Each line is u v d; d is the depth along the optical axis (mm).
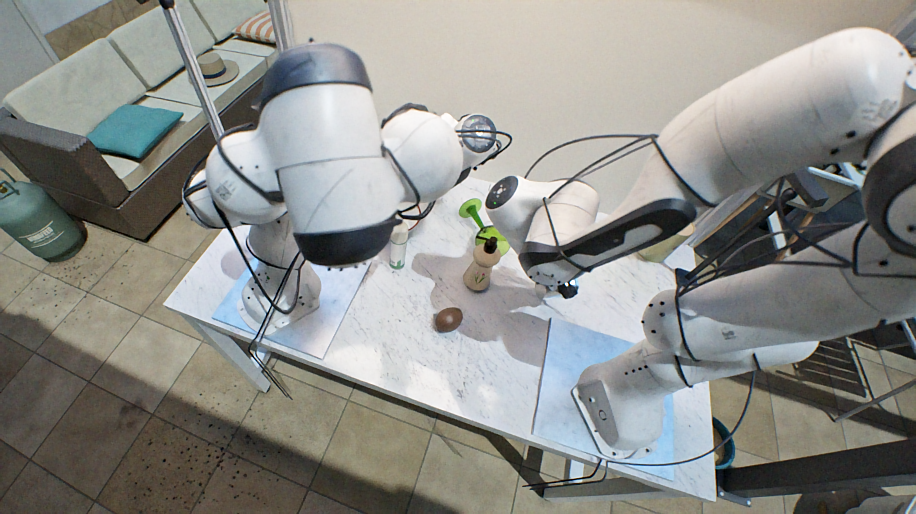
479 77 897
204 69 2148
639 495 845
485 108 958
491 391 787
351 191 321
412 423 1517
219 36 2436
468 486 1388
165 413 1514
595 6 690
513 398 779
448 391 786
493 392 786
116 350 1663
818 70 238
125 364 1627
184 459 1418
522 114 935
